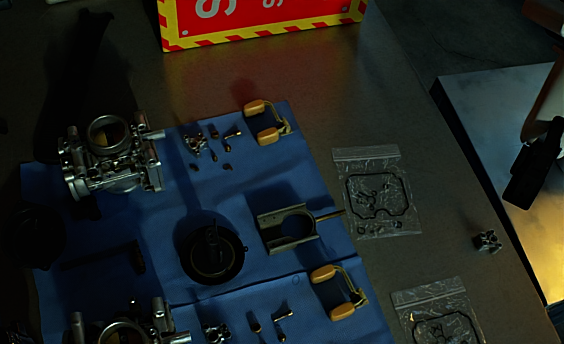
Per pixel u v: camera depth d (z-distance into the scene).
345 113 0.706
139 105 0.683
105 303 0.546
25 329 0.522
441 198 0.651
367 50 0.771
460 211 0.643
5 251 0.538
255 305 0.560
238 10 0.704
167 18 0.678
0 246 0.566
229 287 0.568
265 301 0.564
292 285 0.576
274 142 0.671
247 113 0.675
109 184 0.581
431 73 1.983
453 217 0.638
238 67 0.731
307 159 0.662
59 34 0.737
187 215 0.608
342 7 0.758
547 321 0.576
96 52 0.711
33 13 0.756
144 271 0.564
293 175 0.648
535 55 2.102
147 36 0.748
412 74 0.755
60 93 0.664
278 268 0.585
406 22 2.120
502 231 0.634
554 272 0.774
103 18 0.750
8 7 0.754
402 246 0.612
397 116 0.712
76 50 0.707
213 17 0.701
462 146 0.922
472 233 0.629
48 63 0.708
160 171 0.576
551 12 0.440
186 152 0.651
